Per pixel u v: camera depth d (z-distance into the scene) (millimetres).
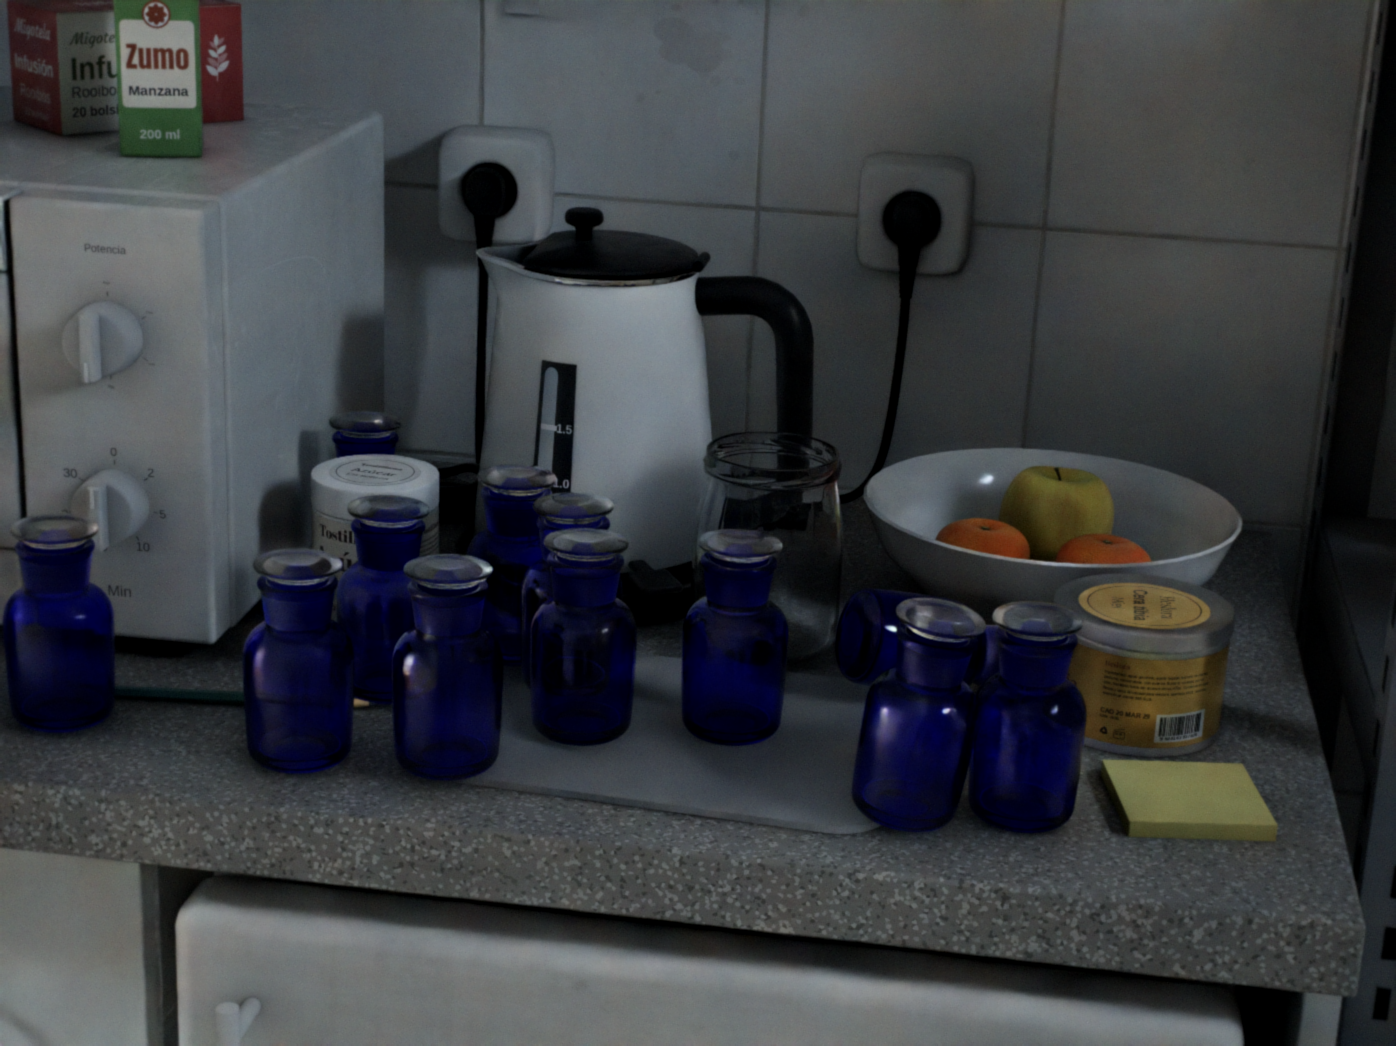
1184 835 1211
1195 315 1665
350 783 1234
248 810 1205
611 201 1705
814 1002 1189
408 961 1218
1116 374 1687
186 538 1348
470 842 1191
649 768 1255
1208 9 1599
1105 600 1334
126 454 1337
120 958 1292
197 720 1303
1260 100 1613
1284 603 1550
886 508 1559
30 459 1348
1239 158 1627
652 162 1690
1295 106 1610
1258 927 1139
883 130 1658
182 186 1338
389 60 1697
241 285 1356
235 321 1351
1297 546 1706
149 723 1296
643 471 1447
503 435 1465
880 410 1722
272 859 1212
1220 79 1612
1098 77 1624
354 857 1204
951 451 1617
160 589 1361
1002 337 1691
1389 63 1578
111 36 1478
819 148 1669
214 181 1356
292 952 1227
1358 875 1331
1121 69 1620
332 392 1552
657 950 1210
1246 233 1642
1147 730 1301
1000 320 1688
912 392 1714
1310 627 1708
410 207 1729
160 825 1215
